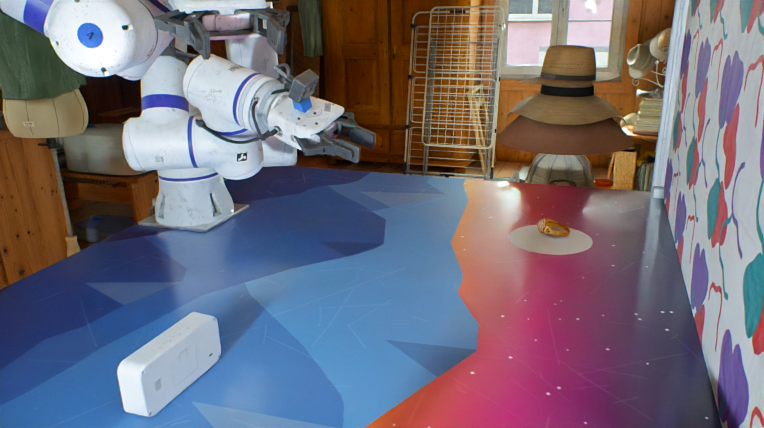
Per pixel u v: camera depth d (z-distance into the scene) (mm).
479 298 1181
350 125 1052
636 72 4859
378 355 999
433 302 1169
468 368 960
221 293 1221
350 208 1701
